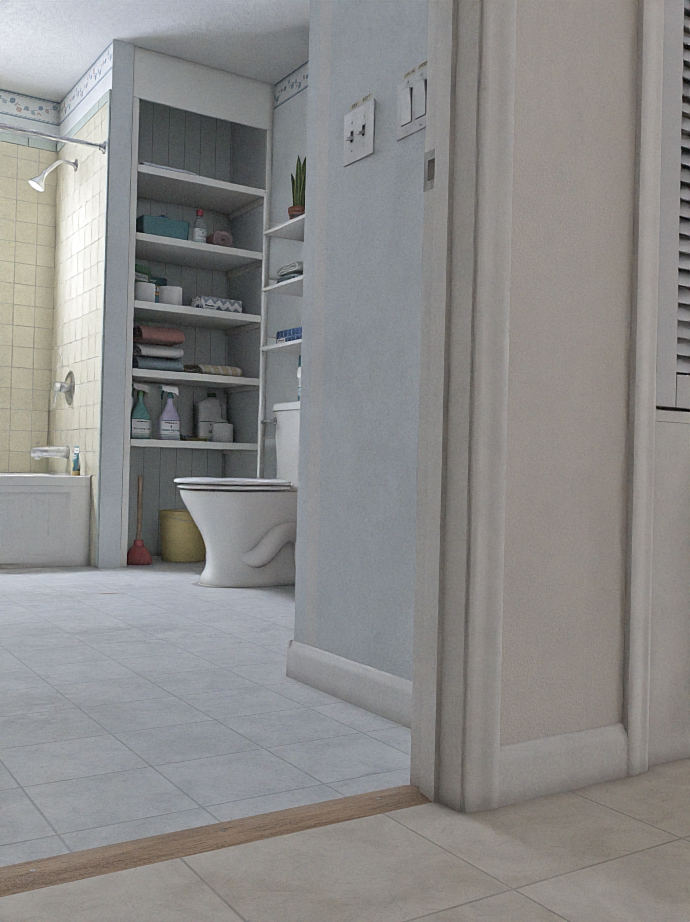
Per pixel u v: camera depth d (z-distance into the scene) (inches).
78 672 83.84
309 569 82.30
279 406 160.20
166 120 192.11
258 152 190.19
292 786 55.36
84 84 181.69
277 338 164.86
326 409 80.55
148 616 115.37
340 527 78.10
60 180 193.59
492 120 52.47
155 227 173.58
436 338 54.16
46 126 195.49
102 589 138.73
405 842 47.47
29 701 73.35
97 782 55.21
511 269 53.76
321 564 80.57
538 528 55.02
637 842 48.21
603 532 58.03
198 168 196.01
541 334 55.07
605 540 58.13
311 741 64.53
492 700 52.43
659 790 56.26
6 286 190.94
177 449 193.77
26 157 192.97
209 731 66.33
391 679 70.82
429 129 55.93
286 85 180.54
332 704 74.75
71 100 189.29
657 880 43.75
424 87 69.00
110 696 75.54
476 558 51.95
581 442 56.94
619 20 58.60
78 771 57.09
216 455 198.57
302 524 83.58
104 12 157.37
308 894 41.43
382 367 73.42
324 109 82.21
